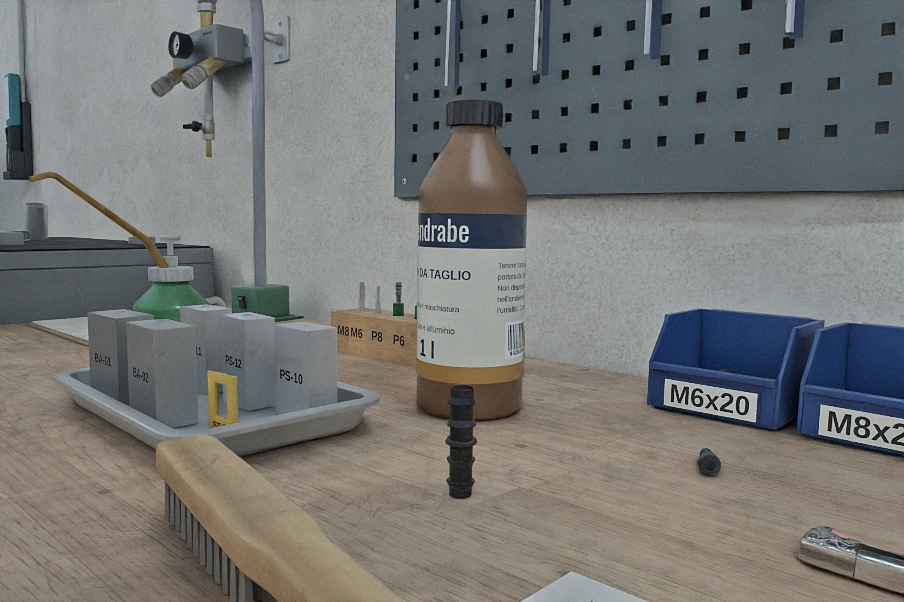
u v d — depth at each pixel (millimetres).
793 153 609
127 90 1524
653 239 720
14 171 1941
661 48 683
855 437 485
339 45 1032
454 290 529
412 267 961
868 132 568
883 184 564
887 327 549
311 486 406
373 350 787
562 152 786
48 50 1835
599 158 738
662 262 715
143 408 506
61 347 820
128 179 1551
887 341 550
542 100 781
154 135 1451
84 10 1657
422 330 553
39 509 365
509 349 544
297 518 269
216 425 475
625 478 427
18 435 487
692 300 697
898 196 570
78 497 382
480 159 529
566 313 799
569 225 787
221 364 605
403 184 940
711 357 647
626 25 707
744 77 632
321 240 1094
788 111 609
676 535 348
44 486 396
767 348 613
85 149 1706
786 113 610
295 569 229
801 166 605
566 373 725
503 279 533
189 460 331
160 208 1455
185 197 1379
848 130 578
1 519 351
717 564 318
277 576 235
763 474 436
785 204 631
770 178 623
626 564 318
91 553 318
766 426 528
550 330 815
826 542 311
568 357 801
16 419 526
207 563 302
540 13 774
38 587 287
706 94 672
